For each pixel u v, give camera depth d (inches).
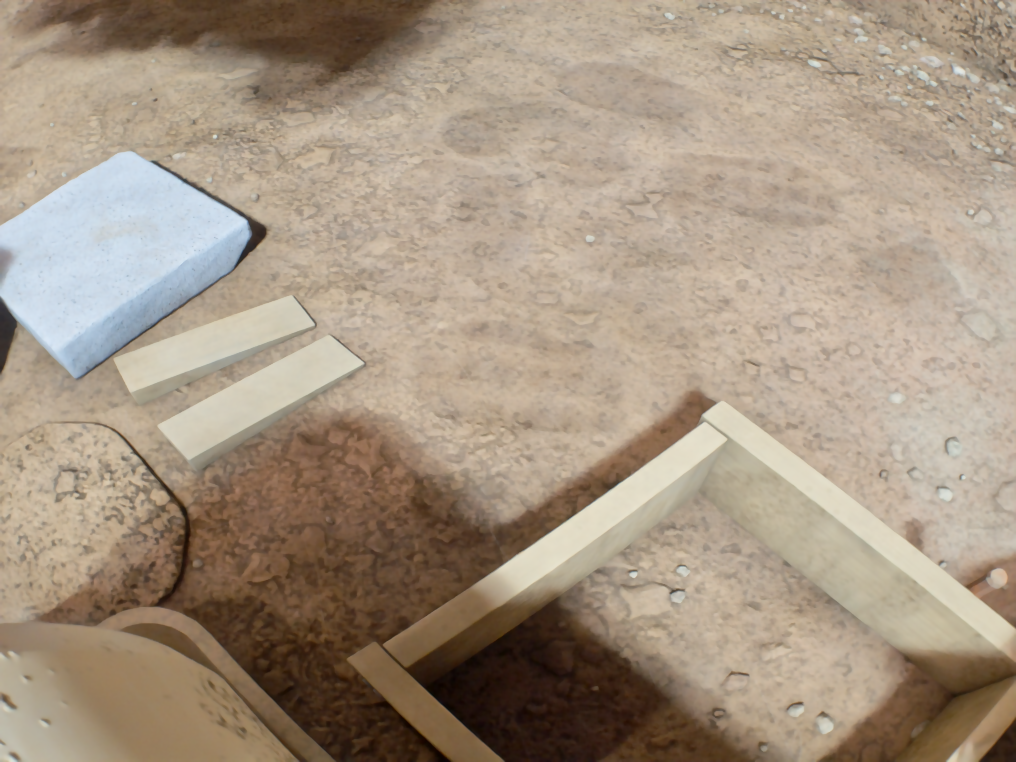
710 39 37.05
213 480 21.67
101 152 30.84
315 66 34.65
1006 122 34.49
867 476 22.11
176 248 24.58
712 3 39.71
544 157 30.49
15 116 33.12
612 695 18.24
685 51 36.13
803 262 27.39
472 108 32.52
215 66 35.00
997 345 25.26
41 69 35.94
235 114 32.34
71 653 5.85
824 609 19.57
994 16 34.80
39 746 4.60
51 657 5.60
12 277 23.79
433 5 38.63
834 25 39.39
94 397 23.22
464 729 14.53
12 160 30.76
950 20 37.11
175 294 24.86
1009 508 21.30
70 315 22.82
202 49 36.11
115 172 27.08
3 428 22.42
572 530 17.34
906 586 16.81
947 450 22.55
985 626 15.58
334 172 29.80
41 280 23.74
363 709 17.92
